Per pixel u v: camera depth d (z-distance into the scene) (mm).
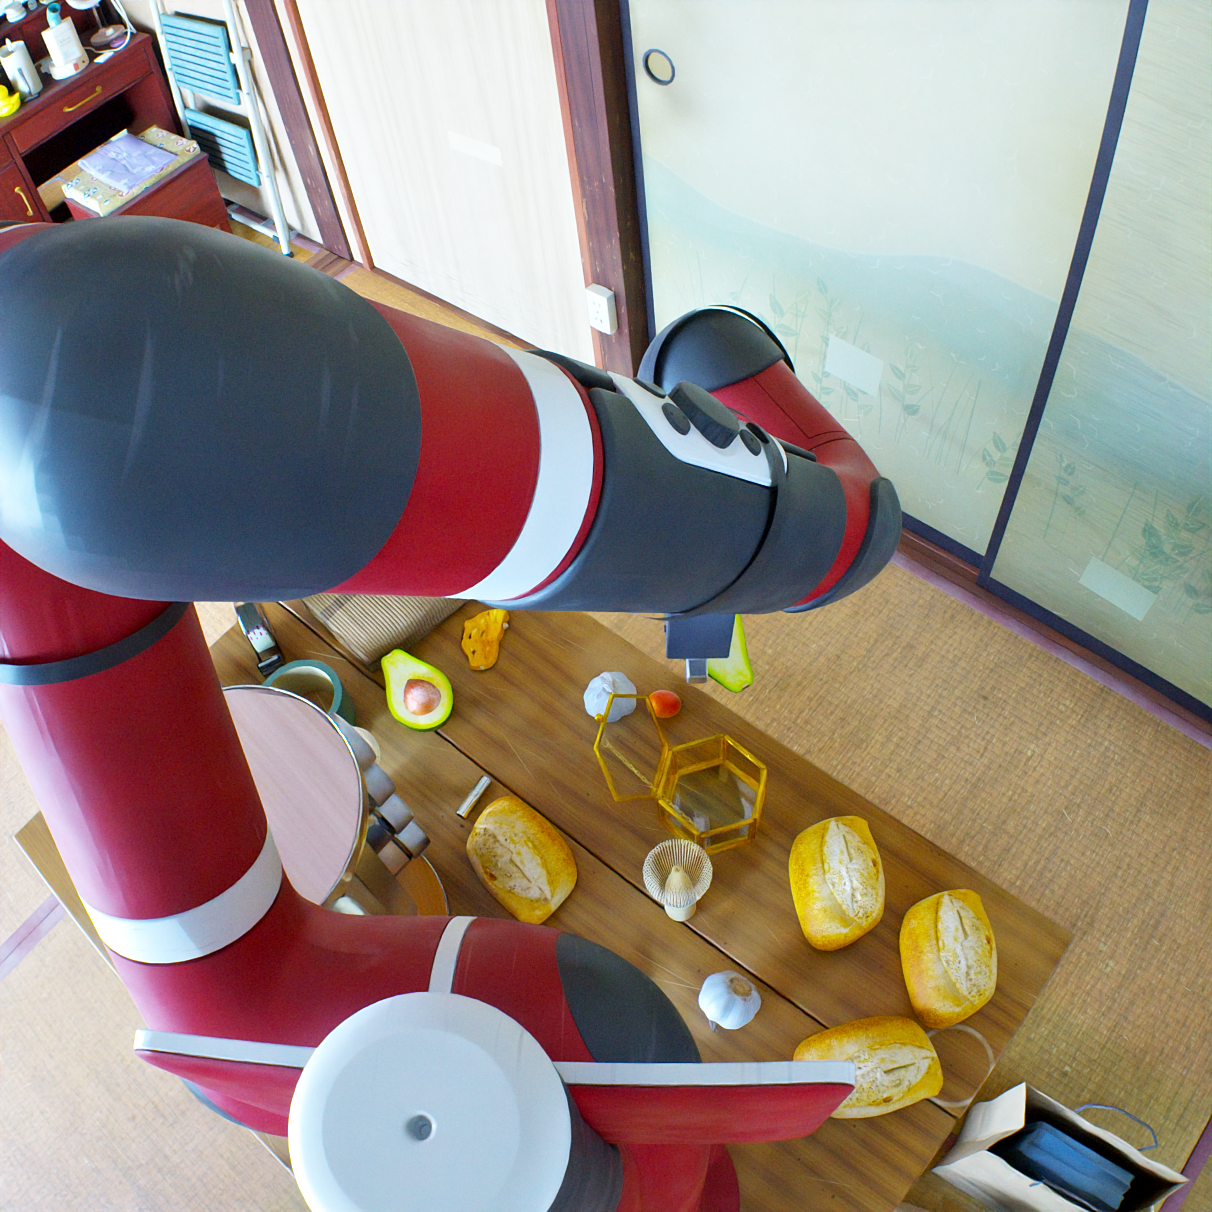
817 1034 810
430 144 2084
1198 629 1563
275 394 243
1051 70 1140
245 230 2828
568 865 912
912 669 1814
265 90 2352
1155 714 1705
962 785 1677
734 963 878
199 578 259
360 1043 278
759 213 1678
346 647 1106
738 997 817
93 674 404
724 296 1888
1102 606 1698
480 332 2442
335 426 256
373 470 267
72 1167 1418
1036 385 1525
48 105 2332
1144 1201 1066
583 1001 510
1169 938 1477
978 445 1705
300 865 661
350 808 682
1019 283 1416
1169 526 1472
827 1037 798
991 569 1844
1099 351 1356
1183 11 932
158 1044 329
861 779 1705
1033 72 1160
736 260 1798
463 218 2203
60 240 241
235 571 261
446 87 1910
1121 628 1698
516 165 1949
